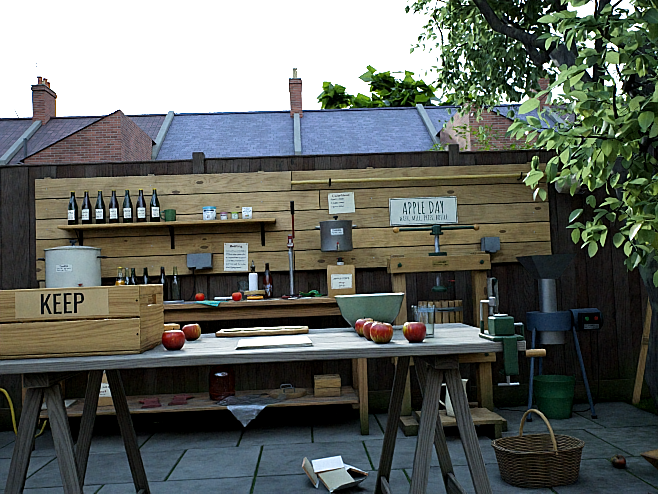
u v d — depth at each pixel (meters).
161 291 2.126
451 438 3.765
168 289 4.597
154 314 2.014
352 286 3.982
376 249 4.624
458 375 1.860
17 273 4.558
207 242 4.576
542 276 4.230
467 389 4.640
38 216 4.536
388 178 4.587
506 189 4.688
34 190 4.601
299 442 3.806
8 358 1.810
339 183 4.639
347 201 4.631
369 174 4.652
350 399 3.961
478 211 4.671
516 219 4.679
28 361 1.751
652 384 3.645
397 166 4.715
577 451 2.886
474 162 4.747
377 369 4.634
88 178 4.565
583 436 3.694
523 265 4.403
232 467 3.343
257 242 4.591
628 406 4.448
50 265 4.025
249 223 4.540
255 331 2.280
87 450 2.359
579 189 4.569
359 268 4.662
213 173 4.656
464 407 1.851
